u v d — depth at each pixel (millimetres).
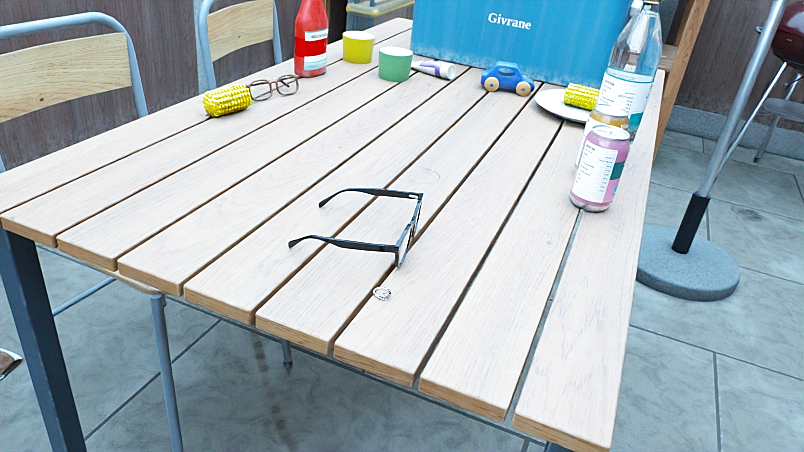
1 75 1123
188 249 729
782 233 2575
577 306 710
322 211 841
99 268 1154
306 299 670
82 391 1463
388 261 751
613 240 855
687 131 3542
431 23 1546
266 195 863
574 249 822
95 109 2185
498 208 902
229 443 1379
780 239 2525
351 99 1250
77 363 1538
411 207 877
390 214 853
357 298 681
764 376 1766
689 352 1828
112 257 701
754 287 2182
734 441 1537
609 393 592
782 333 1958
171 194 838
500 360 617
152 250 719
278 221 806
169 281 675
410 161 1016
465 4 1491
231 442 1381
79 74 1278
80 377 1500
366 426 1462
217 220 792
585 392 590
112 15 2130
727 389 1702
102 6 2085
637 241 859
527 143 1140
